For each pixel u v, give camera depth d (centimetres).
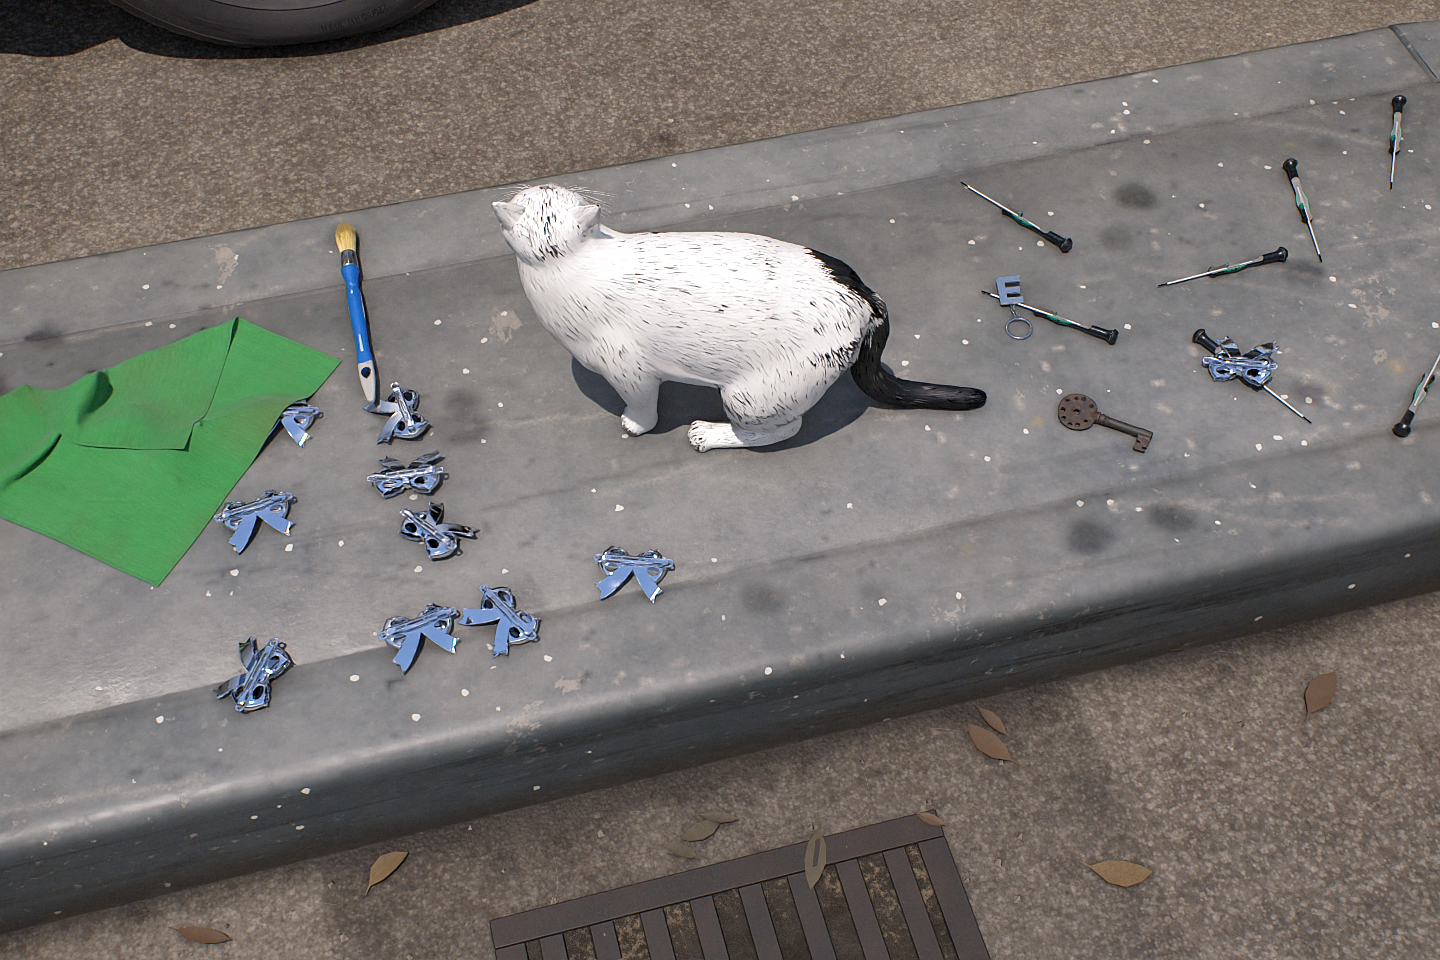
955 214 199.1
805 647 163.9
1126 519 173.4
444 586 167.2
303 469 175.5
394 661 160.7
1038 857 167.0
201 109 230.0
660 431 179.2
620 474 175.7
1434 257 195.9
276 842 161.8
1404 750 174.7
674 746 168.2
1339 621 183.8
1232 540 172.1
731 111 231.4
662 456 177.2
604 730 162.2
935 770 172.5
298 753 156.3
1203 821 169.6
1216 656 181.0
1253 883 165.8
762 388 165.3
